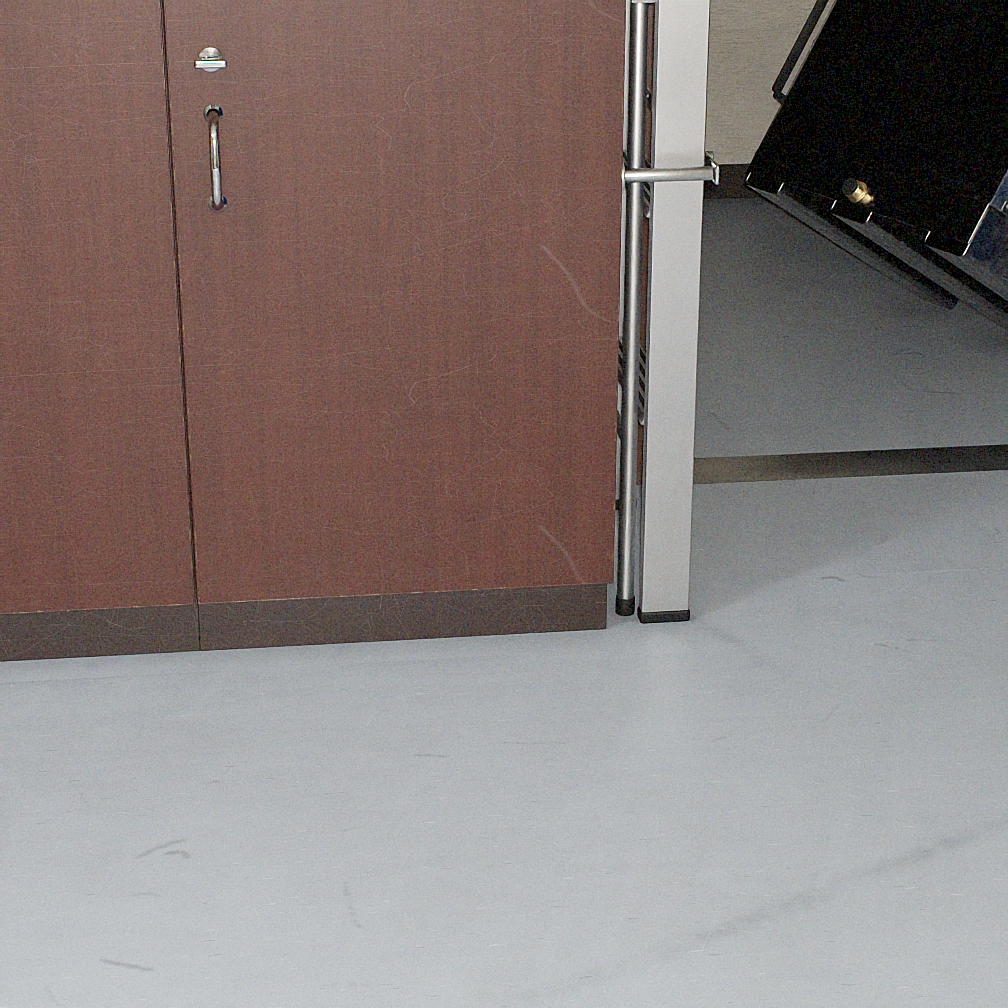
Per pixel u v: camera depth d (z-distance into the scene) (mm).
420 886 2118
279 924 2057
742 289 3961
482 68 2324
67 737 2396
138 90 2289
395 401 2453
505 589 2612
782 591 2751
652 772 2325
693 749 2372
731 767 2335
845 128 3468
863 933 2044
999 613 2691
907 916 2071
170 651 2588
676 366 2543
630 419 2588
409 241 2385
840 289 3961
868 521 2961
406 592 2542
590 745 2380
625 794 2282
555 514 2529
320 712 2450
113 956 2009
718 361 3585
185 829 2217
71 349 2384
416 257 2393
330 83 2311
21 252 2337
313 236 2370
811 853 2175
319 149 2335
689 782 2305
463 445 2483
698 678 2528
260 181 2340
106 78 2280
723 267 4092
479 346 2441
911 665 2560
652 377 2544
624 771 2327
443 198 2372
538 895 2104
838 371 3538
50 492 2443
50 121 2289
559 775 2319
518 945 2025
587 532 2542
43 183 2313
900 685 2512
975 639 2624
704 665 2559
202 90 2297
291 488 2476
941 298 3811
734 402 3401
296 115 2319
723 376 3515
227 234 2358
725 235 4299
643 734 2403
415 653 2588
